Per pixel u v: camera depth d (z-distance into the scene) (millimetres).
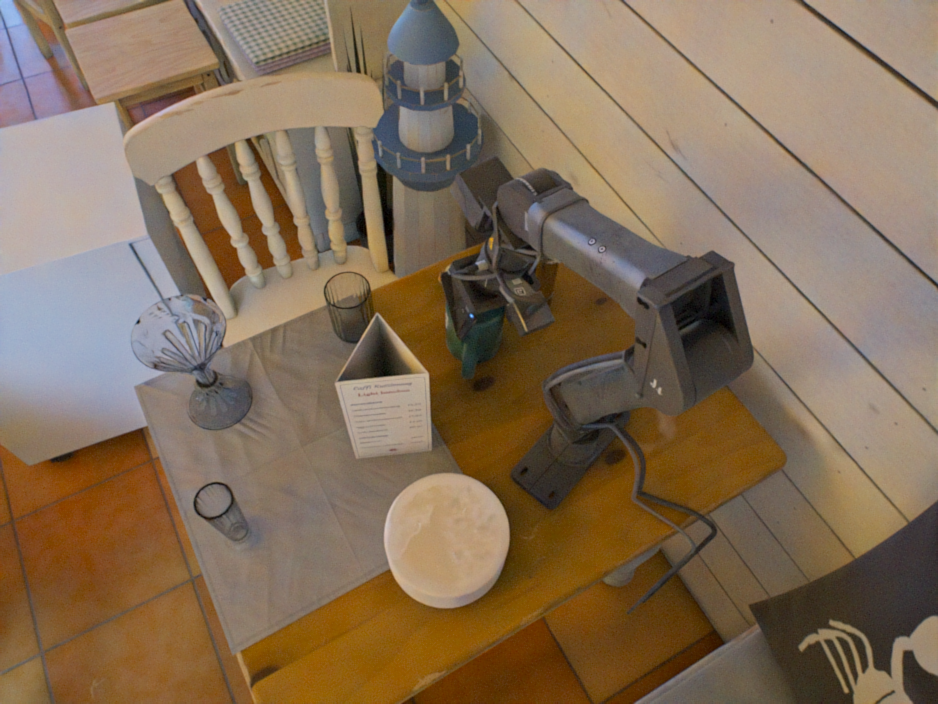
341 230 1462
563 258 694
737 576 1391
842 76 748
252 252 1422
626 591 1617
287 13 1795
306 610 852
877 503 960
